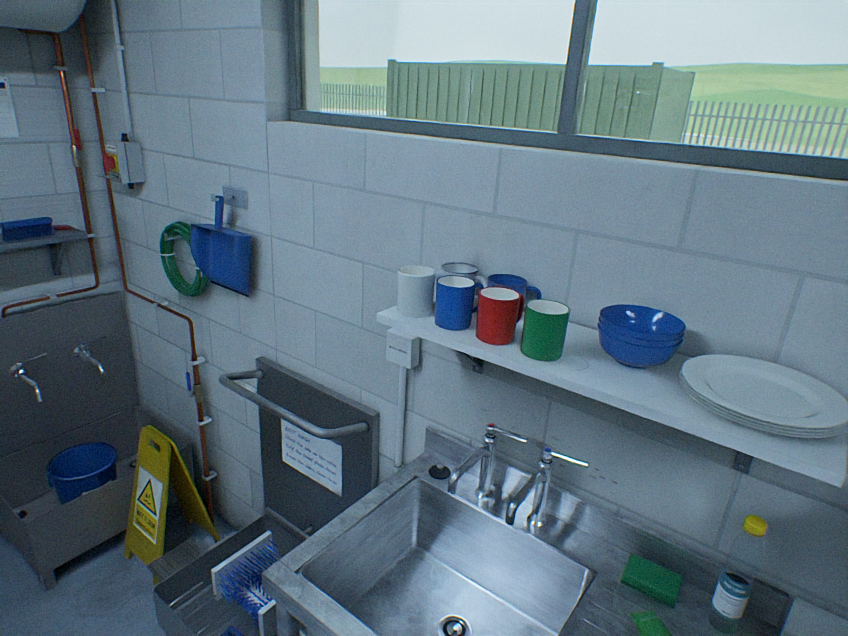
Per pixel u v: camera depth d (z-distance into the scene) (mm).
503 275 1252
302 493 2001
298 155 1603
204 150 1875
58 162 2196
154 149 2063
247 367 2065
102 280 2451
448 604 1370
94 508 2164
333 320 1699
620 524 1255
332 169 1535
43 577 2103
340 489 1851
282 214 1715
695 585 1183
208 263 1947
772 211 937
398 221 1440
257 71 1616
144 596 2130
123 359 2602
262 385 1976
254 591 1949
